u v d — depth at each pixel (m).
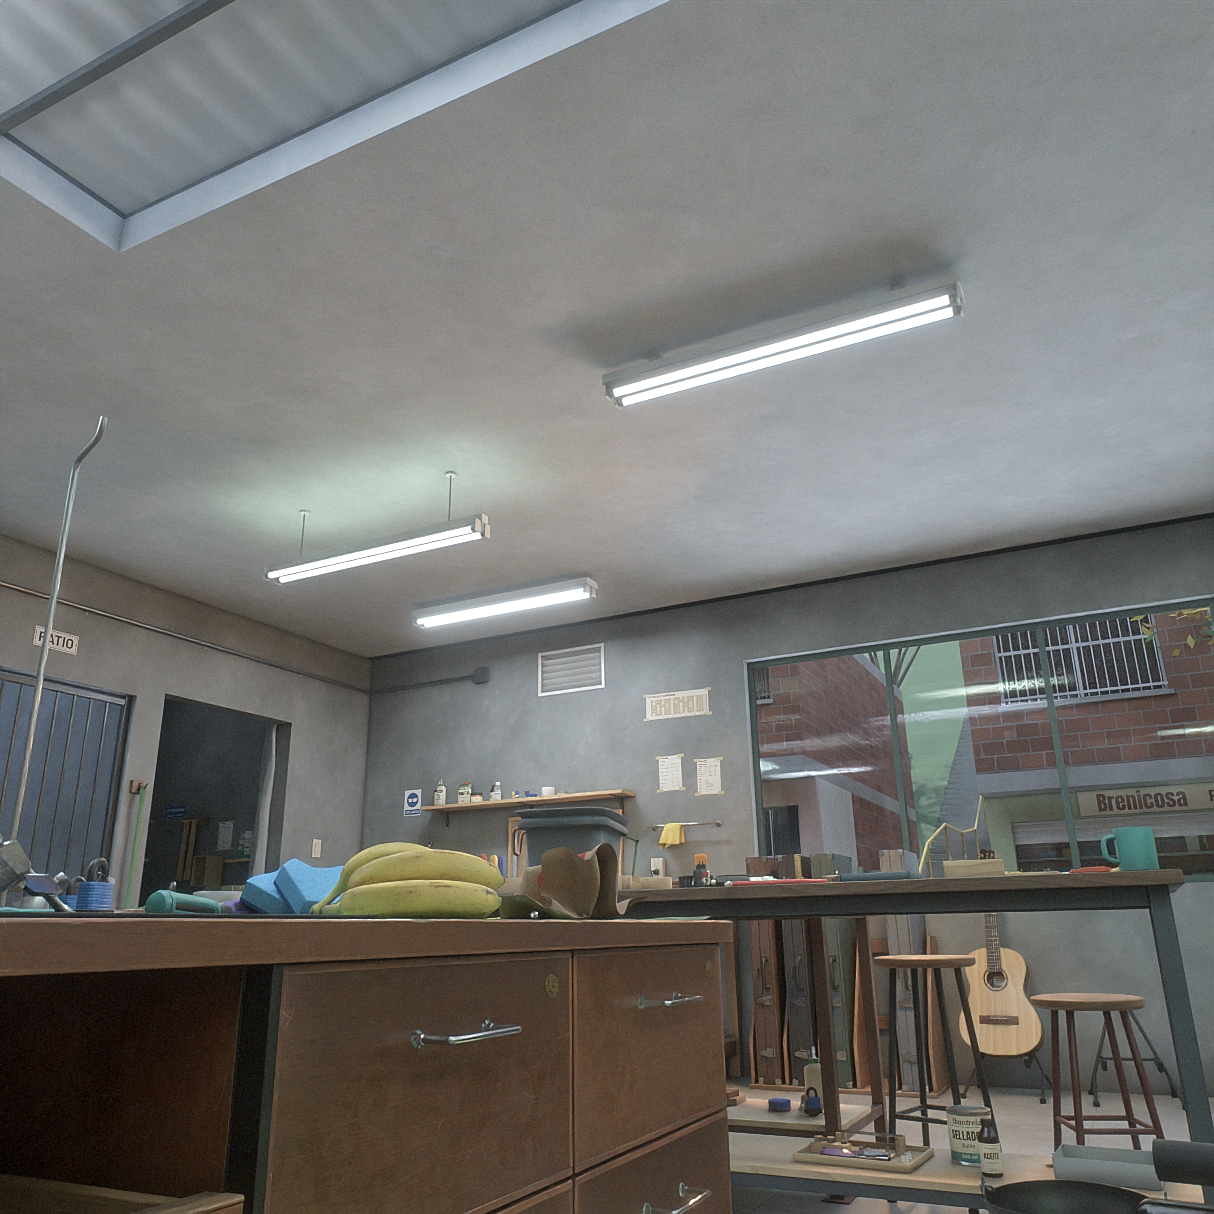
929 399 3.857
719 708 5.986
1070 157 2.651
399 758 6.996
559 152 2.602
